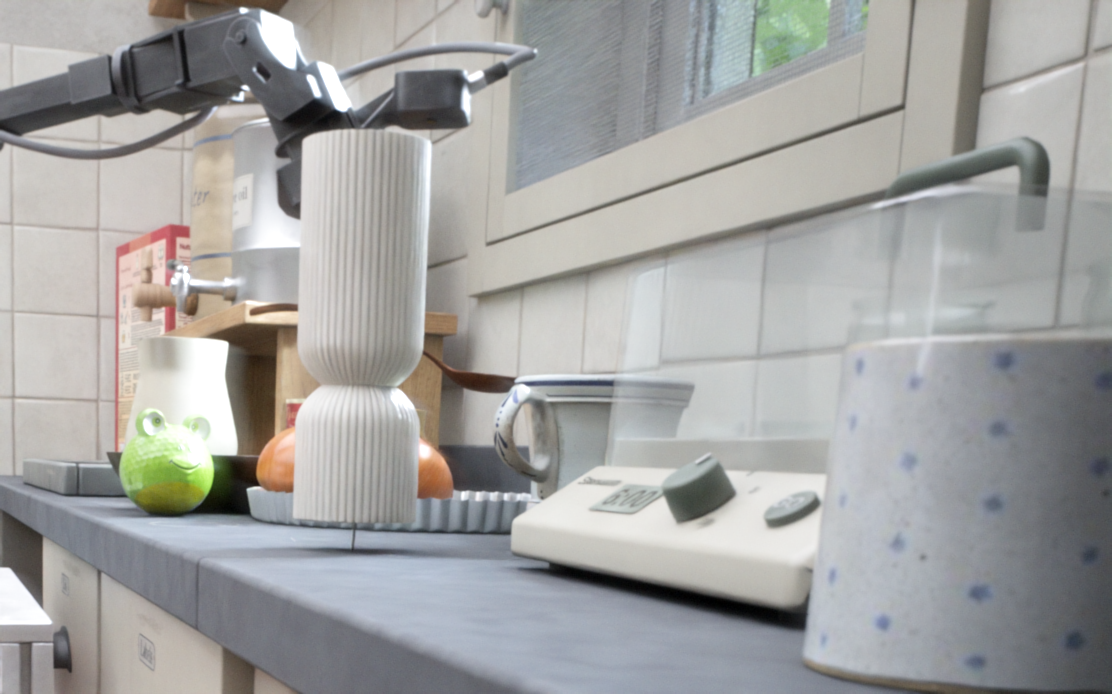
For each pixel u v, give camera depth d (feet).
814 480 1.726
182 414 4.688
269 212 5.332
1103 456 1.083
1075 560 1.093
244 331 5.528
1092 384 1.076
